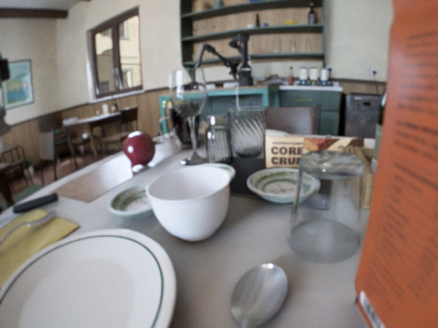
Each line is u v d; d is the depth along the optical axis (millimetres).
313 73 1938
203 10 1971
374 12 1824
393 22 73
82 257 176
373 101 1840
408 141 70
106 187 353
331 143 385
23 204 245
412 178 70
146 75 2700
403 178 75
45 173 2753
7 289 102
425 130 61
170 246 215
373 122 1913
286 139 387
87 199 309
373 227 99
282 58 2261
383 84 2110
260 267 181
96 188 349
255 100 2047
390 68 75
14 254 161
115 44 2680
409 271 73
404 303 75
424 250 65
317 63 2212
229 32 2044
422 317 63
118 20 2501
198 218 194
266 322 139
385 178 86
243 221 260
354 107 1906
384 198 88
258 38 2219
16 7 1380
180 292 162
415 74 61
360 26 1932
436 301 58
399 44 67
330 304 151
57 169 2907
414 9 61
